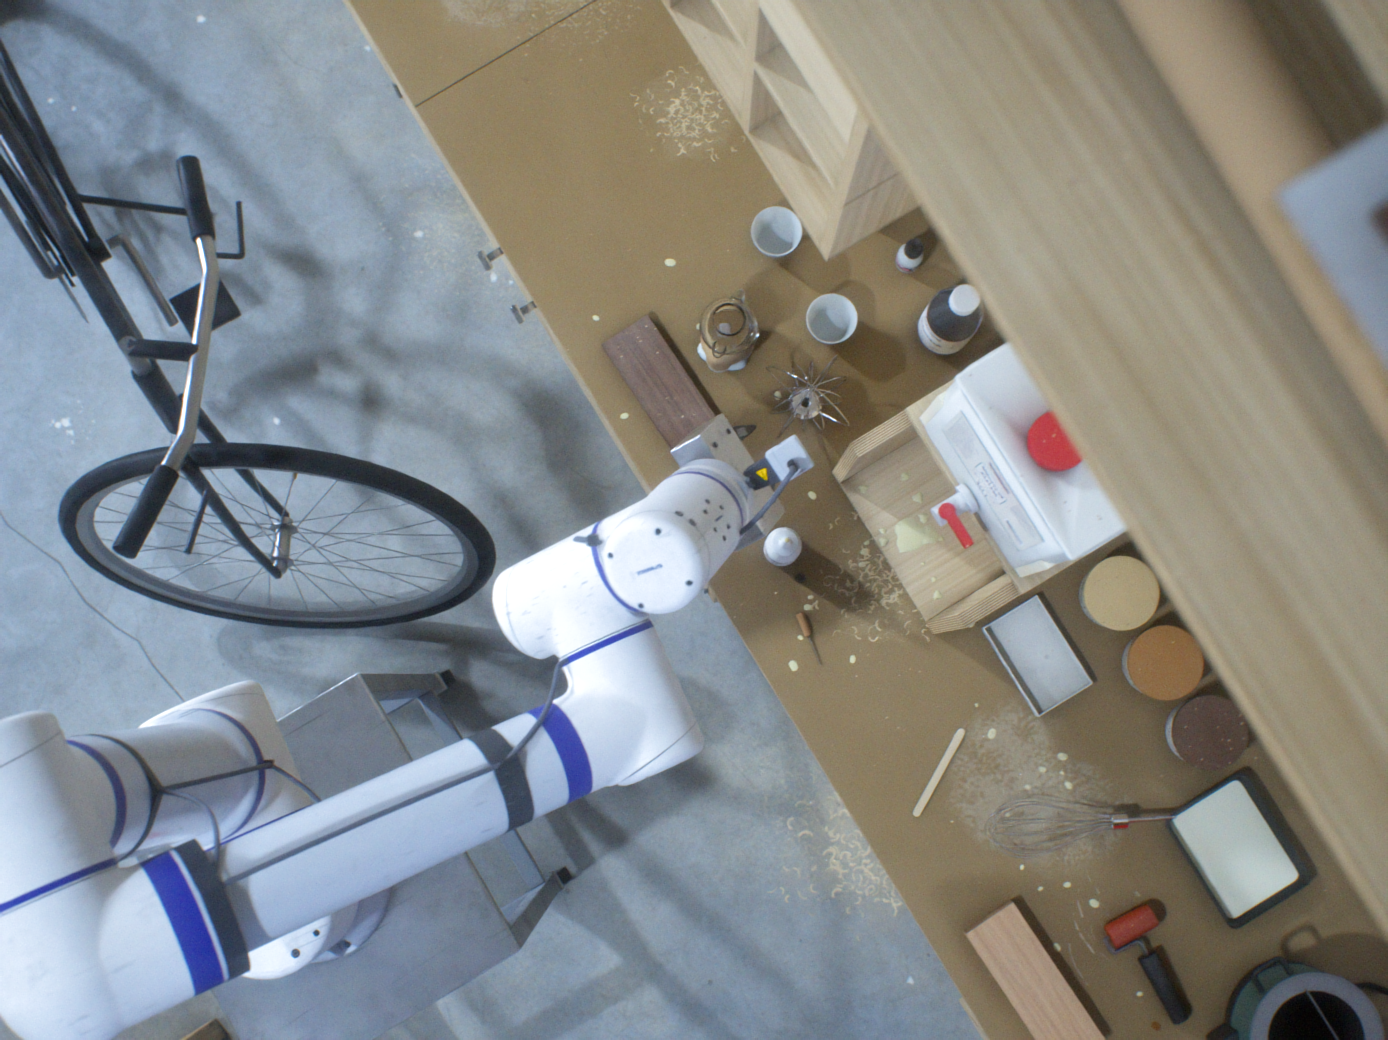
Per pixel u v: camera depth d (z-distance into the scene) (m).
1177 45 0.850
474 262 3.200
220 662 3.144
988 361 1.692
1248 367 0.879
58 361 3.187
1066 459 1.666
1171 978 2.213
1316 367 0.879
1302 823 2.228
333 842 1.611
